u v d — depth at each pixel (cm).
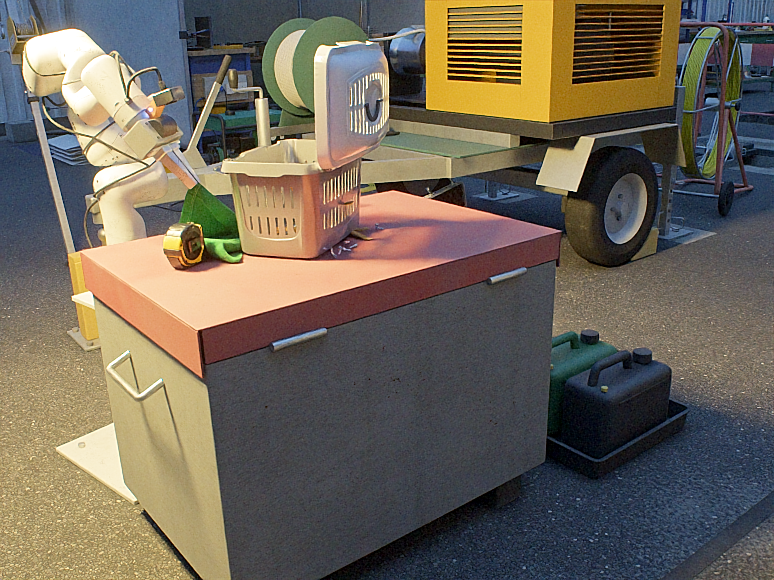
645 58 346.6
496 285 149.6
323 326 125.4
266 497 127.3
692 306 289.0
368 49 144.5
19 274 350.4
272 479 127.1
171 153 143.4
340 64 128.3
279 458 126.9
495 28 305.5
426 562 155.8
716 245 365.0
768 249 356.8
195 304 121.5
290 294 124.8
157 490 150.2
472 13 310.8
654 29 320.0
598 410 183.1
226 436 119.3
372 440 139.3
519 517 169.2
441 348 144.4
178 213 457.3
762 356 244.7
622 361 194.1
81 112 146.3
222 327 113.7
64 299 315.6
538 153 327.7
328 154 131.8
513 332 156.5
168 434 136.1
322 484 134.4
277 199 139.1
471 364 150.9
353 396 133.7
